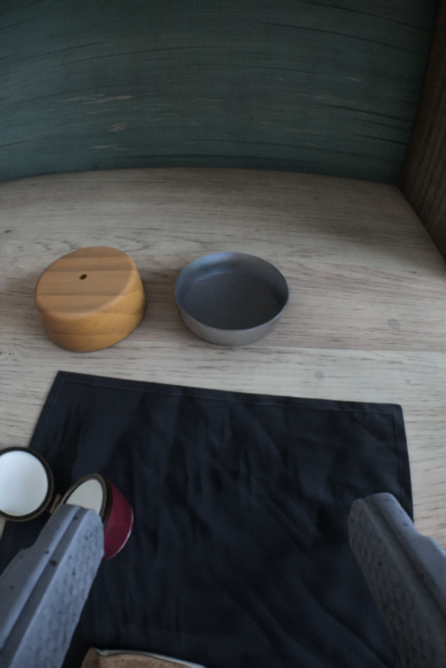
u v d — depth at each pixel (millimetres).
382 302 311
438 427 226
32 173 487
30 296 309
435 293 322
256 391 249
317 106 402
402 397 245
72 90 387
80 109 411
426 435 223
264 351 272
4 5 262
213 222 388
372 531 69
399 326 291
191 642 138
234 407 239
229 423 231
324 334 284
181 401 242
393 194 461
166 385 250
